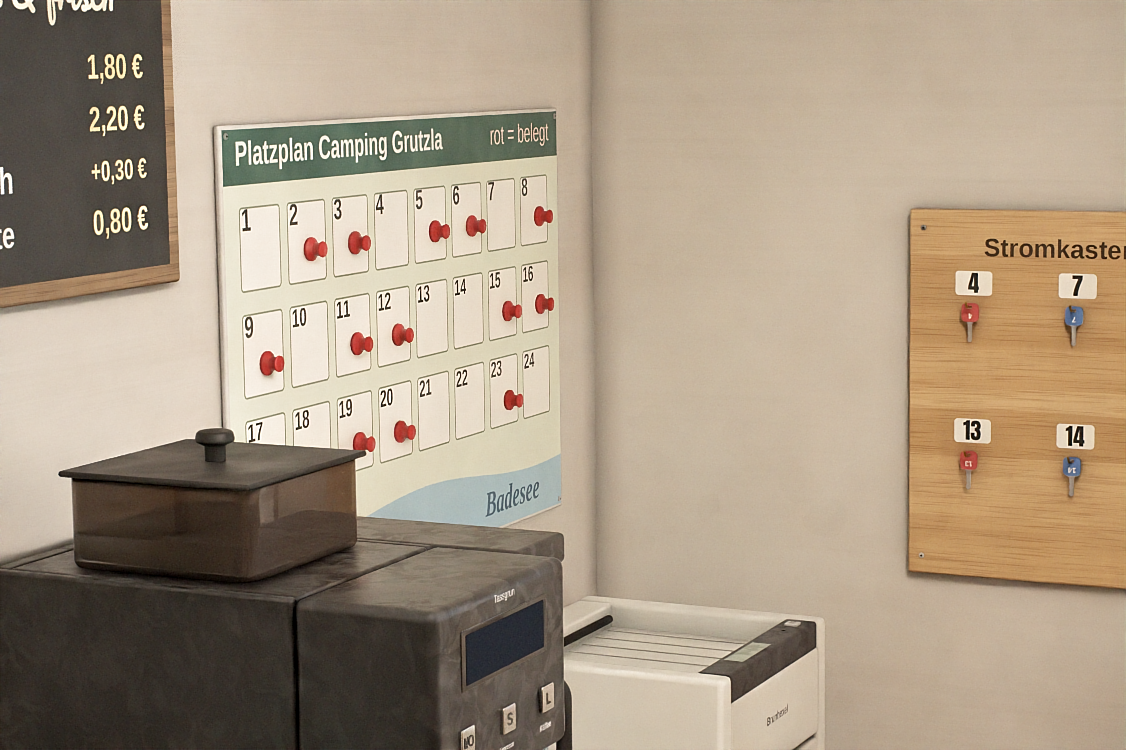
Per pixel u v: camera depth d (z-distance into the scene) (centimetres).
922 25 325.5
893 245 331.0
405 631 203.3
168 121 251.1
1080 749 328.3
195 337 260.1
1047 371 322.0
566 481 345.9
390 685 204.6
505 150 322.2
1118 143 316.1
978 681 333.4
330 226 282.7
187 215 257.8
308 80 278.5
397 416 299.0
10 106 227.9
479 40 315.9
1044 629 328.4
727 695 297.9
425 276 303.9
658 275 346.6
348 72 286.4
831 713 343.4
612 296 350.2
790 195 336.5
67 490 241.1
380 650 204.6
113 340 246.9
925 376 329.4
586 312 349.4
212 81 260.9
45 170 233.1
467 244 313.6
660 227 345.6
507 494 327.3
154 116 248.8
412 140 299.3
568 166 341.8
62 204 235.7
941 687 335.8
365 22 289.5
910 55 326.7
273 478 215.4
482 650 209.9
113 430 247.6
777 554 344.0
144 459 226.2
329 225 282.4
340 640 206.2
